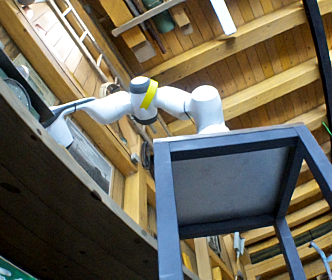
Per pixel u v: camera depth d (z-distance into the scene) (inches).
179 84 150.56
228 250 198.92
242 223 33.92
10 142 24.75
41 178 27.64
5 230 33.50
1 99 22.02
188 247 127.22
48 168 26.84
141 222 82.66
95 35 112.50
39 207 30.44
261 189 31.64
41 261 38.53
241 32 126.52
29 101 29.43
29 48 69.60
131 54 139.25
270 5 126.09
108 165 91.33
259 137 25.81
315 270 235.25
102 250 36.24
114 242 35.03
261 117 165.66
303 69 140.30
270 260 230.19
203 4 125.86
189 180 29.94
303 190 200.89
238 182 30.62
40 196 29.29
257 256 262.73
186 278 42.94
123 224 32.64
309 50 140.49
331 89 138.28
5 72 29.04
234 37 126.49
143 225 82.97
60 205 30.25
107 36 121.23
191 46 138.21
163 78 137.57
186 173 29.29
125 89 117.78
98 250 36.23
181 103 43.30
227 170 29.38
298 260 28.19
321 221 230.35
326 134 176.89
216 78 149.34
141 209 86.67
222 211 33.59
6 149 25.22
